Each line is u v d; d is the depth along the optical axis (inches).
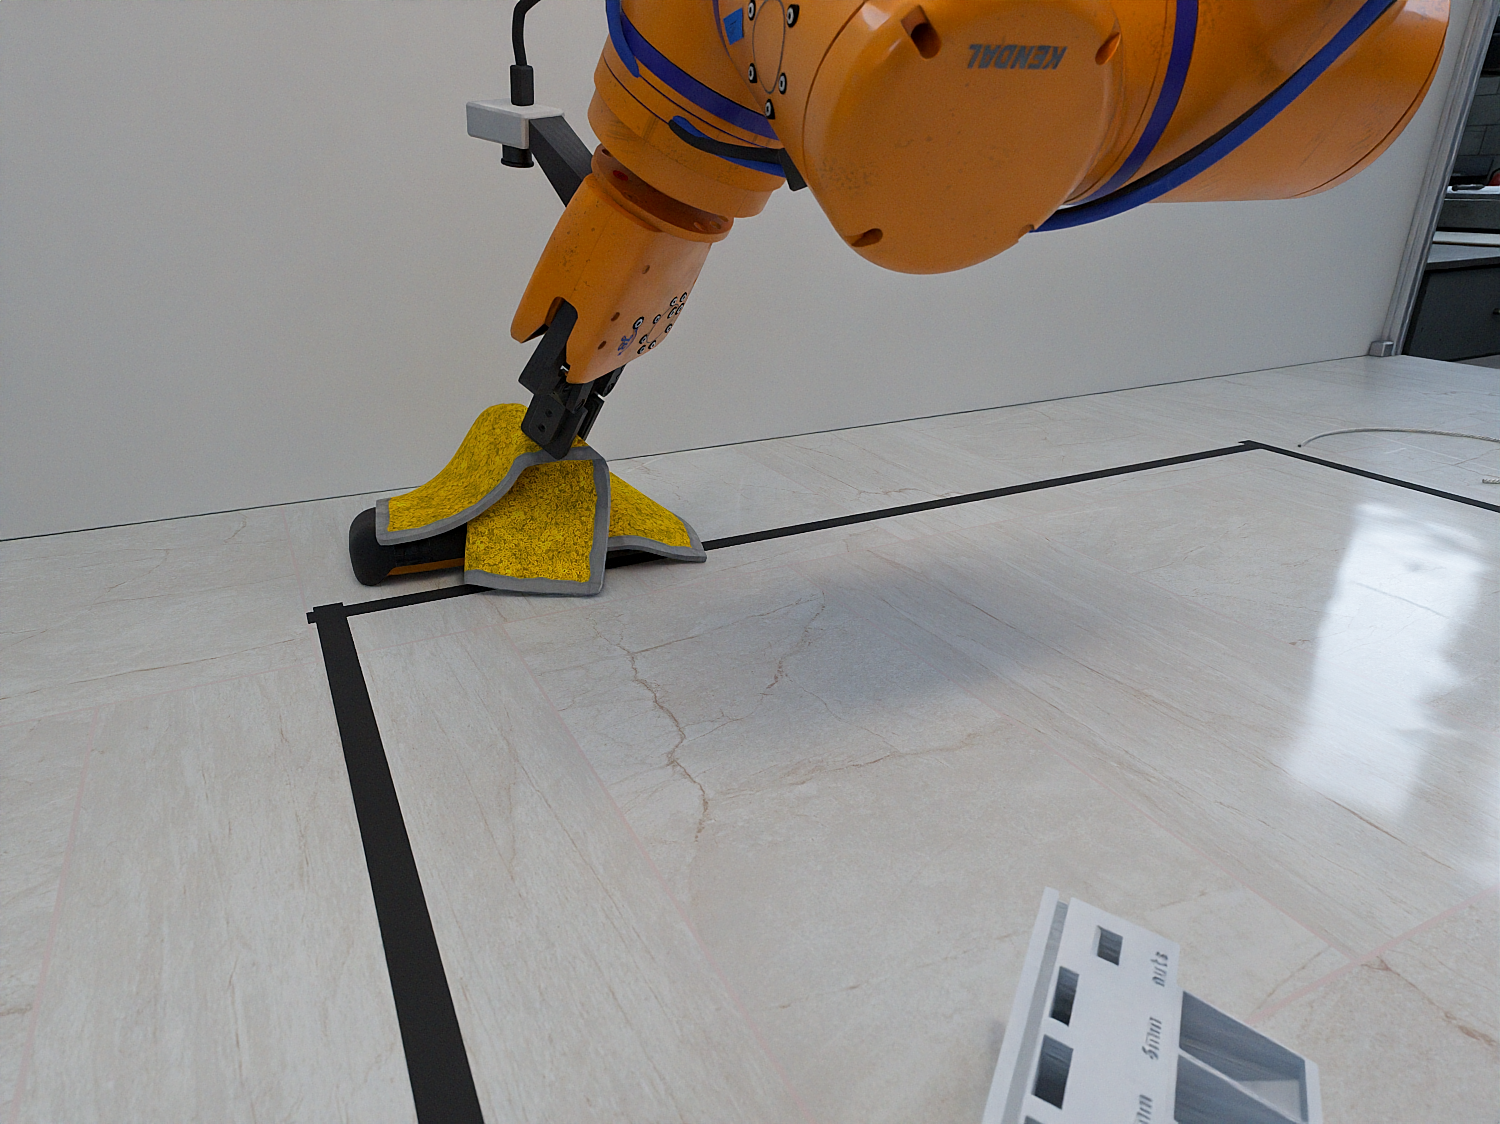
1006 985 11.97
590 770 16.06
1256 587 23.20
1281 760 16.52
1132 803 15.36
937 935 12.71
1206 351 44.96
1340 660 19.85
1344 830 14.84
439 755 16.46
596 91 17.41
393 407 28.80
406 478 29.67
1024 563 24.50
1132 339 42.45
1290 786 15.85
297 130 25.43
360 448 28.76
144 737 16.99
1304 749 16.84
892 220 12.10
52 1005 11.74
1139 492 29.83
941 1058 11.00
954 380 38.53
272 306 26.48
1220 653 20.08
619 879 13.65
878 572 23.90
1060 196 12.67
